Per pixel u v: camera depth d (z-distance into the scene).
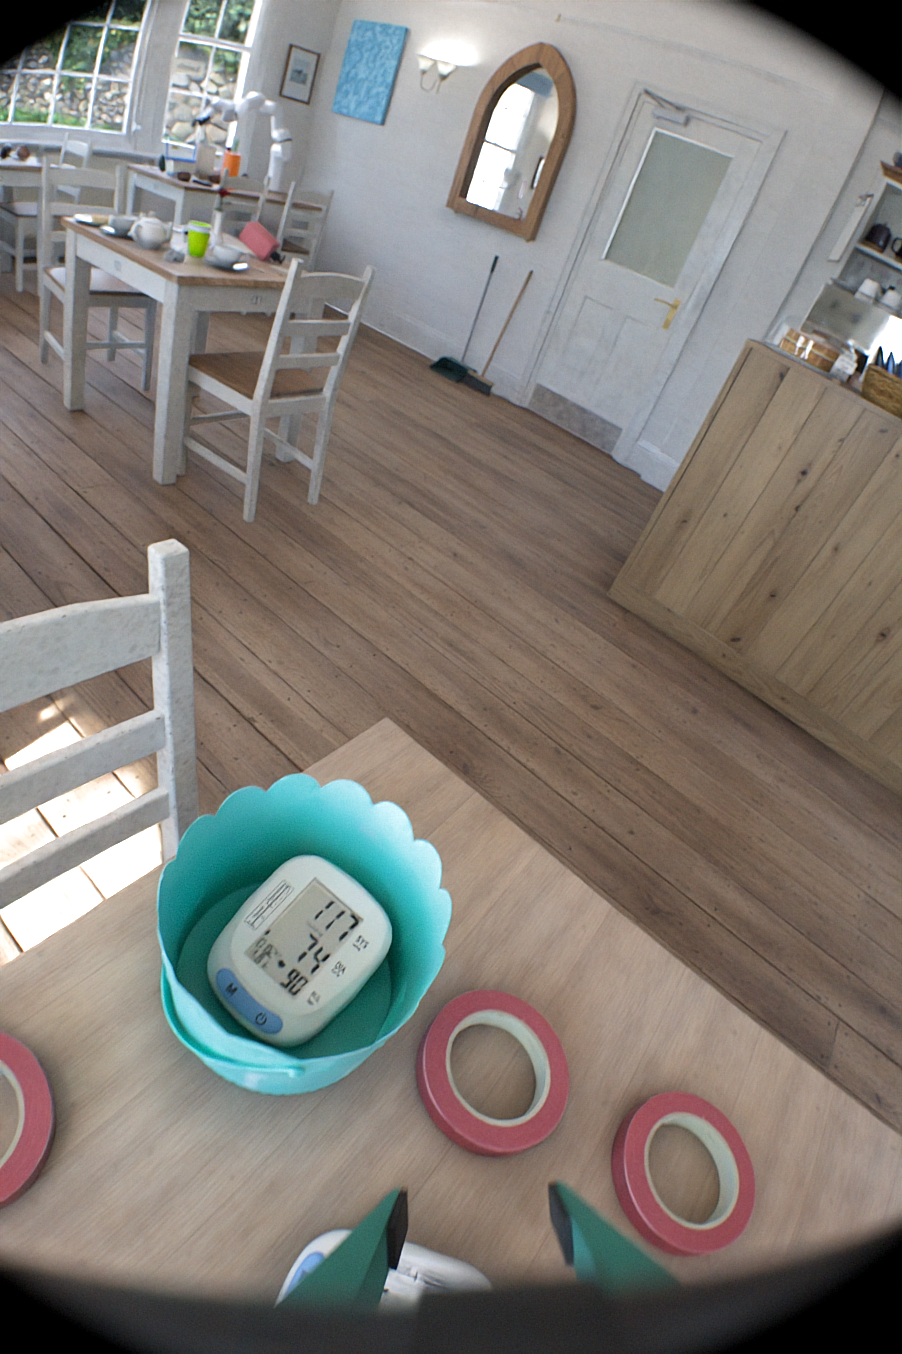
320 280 1.892
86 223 2.133
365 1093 0.429
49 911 1.142
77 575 1.850
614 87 3.402
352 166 4.645
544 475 3.653
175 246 2.171
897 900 1.869
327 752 1.642
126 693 1.585
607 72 3.385
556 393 4.396
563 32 3.411
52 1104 0.350
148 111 4.093
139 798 0.718
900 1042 1.469
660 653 2.539
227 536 2.233
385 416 3.594
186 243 2.257
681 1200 0.426
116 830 0.698
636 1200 0.403
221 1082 0.407
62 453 2.321
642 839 1.748
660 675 2.415
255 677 1.763
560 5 3.337
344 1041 0.449
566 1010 0.520
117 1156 0.355
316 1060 0.329
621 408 4.167
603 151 3.600
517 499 3.267
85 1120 0.364
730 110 3.089
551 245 4.023
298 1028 0.415
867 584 2.135
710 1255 0.399
